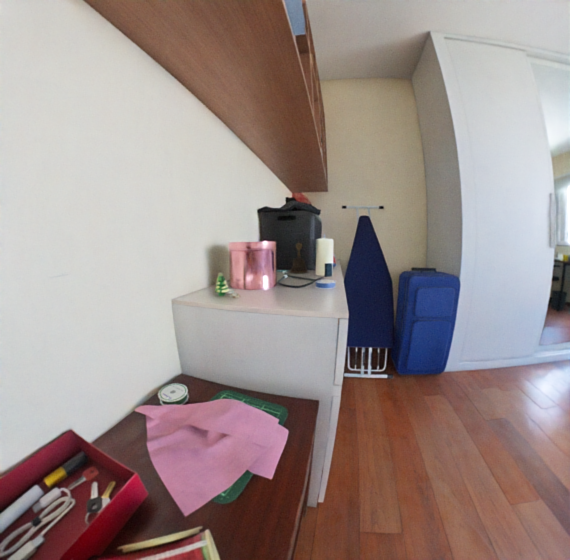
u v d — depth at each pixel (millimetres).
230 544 145
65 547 91
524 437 536
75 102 225
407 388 1118
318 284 657
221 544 144
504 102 896
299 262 987
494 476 437
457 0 640
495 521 297
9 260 173
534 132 861
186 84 470
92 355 297
